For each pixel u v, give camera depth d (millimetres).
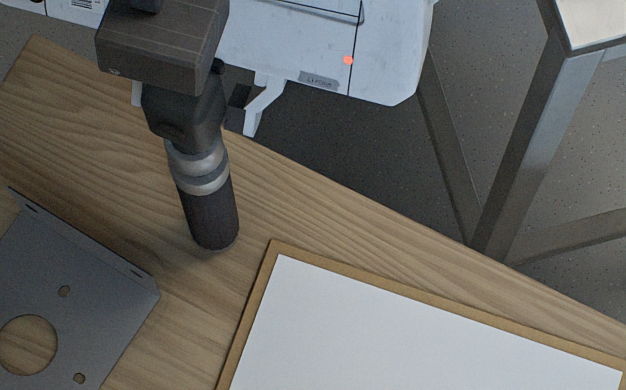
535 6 1690
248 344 807
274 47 610
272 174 844
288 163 846
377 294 816
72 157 848
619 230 1392
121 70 539
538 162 1077
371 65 605
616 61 1668
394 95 613
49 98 859
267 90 637
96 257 827
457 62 1668
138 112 857
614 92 1656
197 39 527
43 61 867
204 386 805
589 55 885
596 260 1593
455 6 1690
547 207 1613
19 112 857
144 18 530
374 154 1633
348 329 810
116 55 530
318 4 594
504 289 822
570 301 820
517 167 1087
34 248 829
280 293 816
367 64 605
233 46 615
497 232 1249
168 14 532
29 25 1684
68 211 837
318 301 815
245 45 613
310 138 1639
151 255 829
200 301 820
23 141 851
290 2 596
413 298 817
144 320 816
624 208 1399
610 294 1581
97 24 625
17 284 822
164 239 832
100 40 525
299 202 839
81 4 619
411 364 804
